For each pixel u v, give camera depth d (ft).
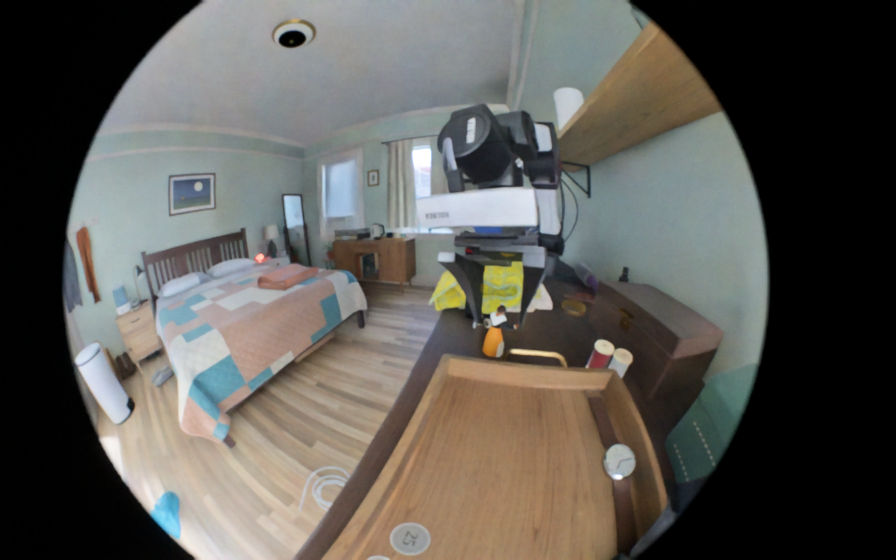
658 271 0.803
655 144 0.575
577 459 0.300
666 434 0.200
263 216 8.745
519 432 0.441
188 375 1.593
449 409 0.560
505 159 0.536
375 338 5.991
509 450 0.392
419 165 8.828
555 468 0.301
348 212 10.732
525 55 2.466
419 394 0.651
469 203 0.442
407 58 3.955
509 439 0.426
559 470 0.291
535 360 0.764
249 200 7.715
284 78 3.719
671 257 0.660
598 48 0.566
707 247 0.327
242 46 1.558
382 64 4.187
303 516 1.288
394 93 6.136
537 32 1.487
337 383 4.125
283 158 9.056
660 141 0.512
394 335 6.154
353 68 4.192
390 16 2.115
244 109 4.474
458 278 0.749
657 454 0.169
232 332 2.548
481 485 0.311
